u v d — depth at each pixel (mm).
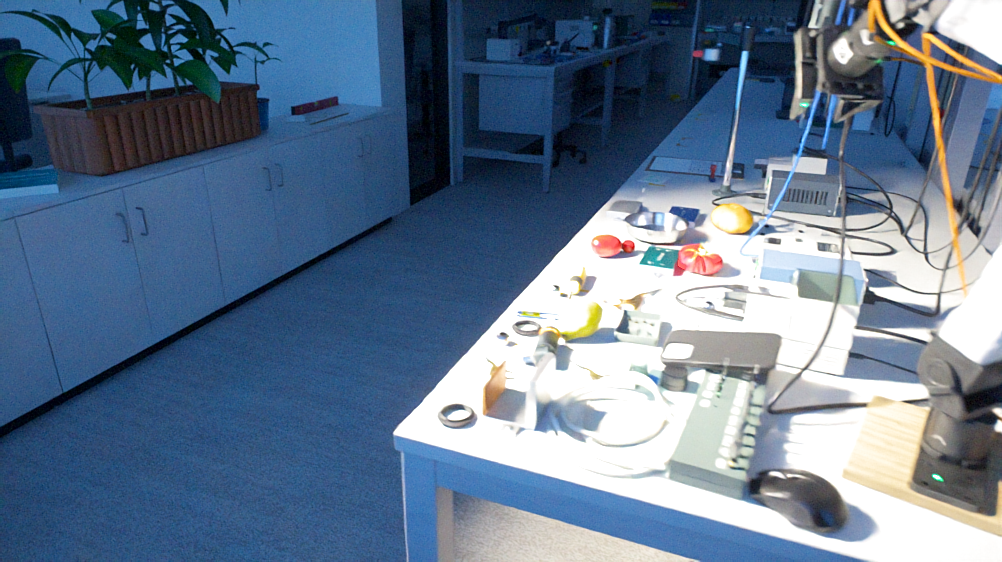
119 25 2469
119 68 2256
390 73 4104
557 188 5127
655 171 2209
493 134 5572
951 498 741
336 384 2516
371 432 2245
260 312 3071
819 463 831
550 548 1786
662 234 1524
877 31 801
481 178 5372
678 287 1330
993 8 687
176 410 2346
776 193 1799
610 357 1067
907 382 1011
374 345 2799
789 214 1792
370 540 1802
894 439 854
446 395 959
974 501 736
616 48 6390
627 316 1197
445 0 4652
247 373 2580
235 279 2995
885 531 727
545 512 836
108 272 2396
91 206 2296
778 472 778
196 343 2793
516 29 5614
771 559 739
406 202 4539
